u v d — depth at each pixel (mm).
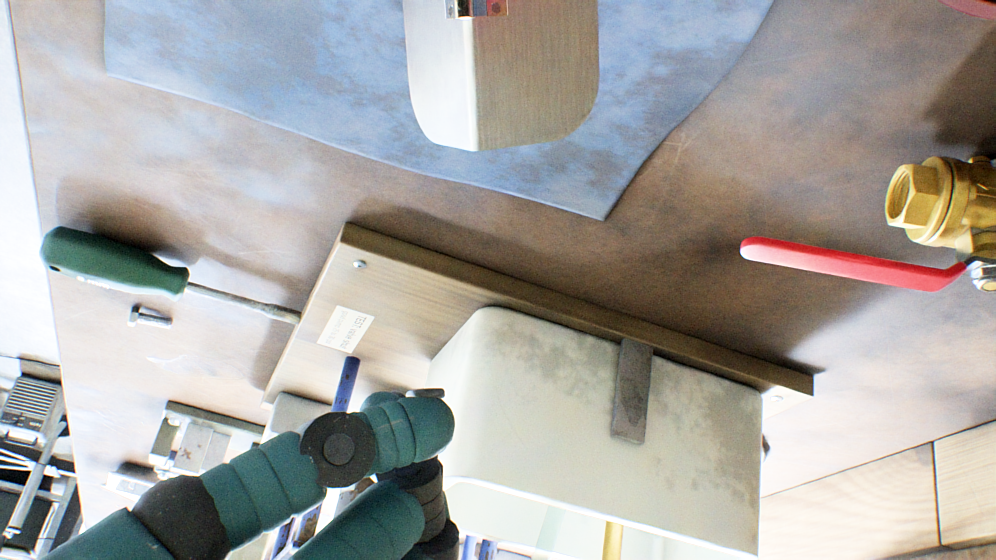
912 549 768
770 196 527
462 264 649
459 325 704
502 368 637
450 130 402
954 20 397
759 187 522
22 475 5494
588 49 401
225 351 885
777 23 415
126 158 609
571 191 553
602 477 629
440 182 572
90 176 638
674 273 619
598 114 488
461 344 677
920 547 760
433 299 673
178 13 475
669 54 441
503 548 1410
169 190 636
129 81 535
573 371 656
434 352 757
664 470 648
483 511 734
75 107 567
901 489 801
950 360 660
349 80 499
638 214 566
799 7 405
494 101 384
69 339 929
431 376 740
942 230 442
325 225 642
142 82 530
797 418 795
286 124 542
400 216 615
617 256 613
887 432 788
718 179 522
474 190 573
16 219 2757
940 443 775
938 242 450
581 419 642
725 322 667
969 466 738
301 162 578
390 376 820
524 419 627
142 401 1068
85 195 663
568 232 597
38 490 5275
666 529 629
